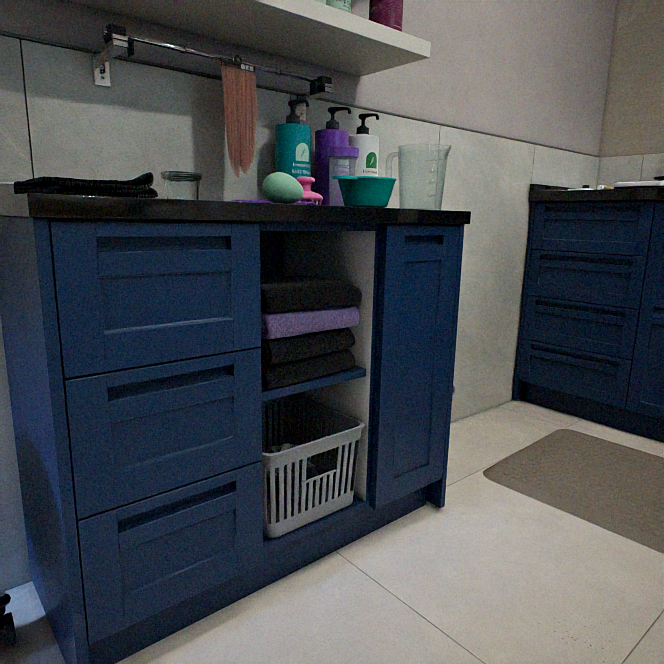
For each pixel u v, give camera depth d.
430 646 0.971
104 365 0.769
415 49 1.250
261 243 1.331
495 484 1.576
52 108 0.995
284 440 1.487
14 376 0.953
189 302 0.846
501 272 2.090
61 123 1.009
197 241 0.847
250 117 1.133
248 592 1.091
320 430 1.314
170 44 1.022
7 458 1.049
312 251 1.284
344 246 1.192
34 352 0.779
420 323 1.235
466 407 2.094
